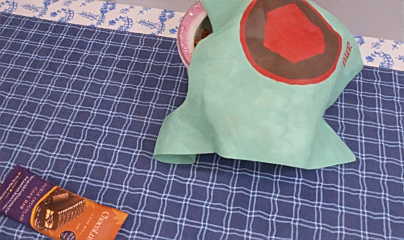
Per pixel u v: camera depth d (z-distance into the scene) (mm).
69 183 556
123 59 694
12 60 693
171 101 640
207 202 539
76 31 736
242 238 510
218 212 531
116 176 562
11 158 580
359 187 551
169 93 649
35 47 712
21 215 503
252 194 545
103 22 751
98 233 492
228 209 533
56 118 621
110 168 570
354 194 545
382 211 530
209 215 528
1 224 522
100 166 571
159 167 570
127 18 757
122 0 773
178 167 570
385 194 545
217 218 526
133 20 754
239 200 540
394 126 610
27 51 706
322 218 525
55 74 674
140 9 772
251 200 540
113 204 538
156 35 729
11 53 703
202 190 549
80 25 745
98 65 686
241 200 540
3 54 702
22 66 685
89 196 545
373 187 551
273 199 541
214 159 577
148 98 643
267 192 547
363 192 546
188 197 543
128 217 527
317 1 680
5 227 520
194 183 555
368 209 532
